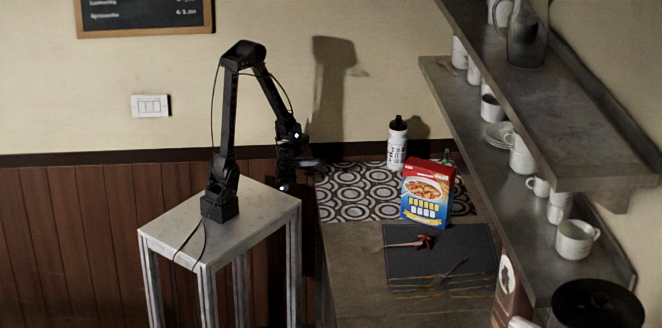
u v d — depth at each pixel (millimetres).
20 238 3268
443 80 2841
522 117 1934
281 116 2930
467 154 2402
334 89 3109
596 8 2035
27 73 2944
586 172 1720
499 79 2118
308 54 3032
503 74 2146
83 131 3077
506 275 2287
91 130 3079
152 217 3285
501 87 2076
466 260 2705
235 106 2705
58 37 2894
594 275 1909
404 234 2829
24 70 2937
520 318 2225
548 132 1870
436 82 2825
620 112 1888
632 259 1881
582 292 1642
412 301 2522
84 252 3330
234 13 2928
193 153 3170
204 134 3138
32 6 2829
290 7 2941
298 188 3292
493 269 2648
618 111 1899
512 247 2008
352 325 2423
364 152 3247
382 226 2868
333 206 2971
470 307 2499
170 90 3039
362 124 3189
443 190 2786
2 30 2855
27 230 3254
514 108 1975
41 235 3272
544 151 1795
